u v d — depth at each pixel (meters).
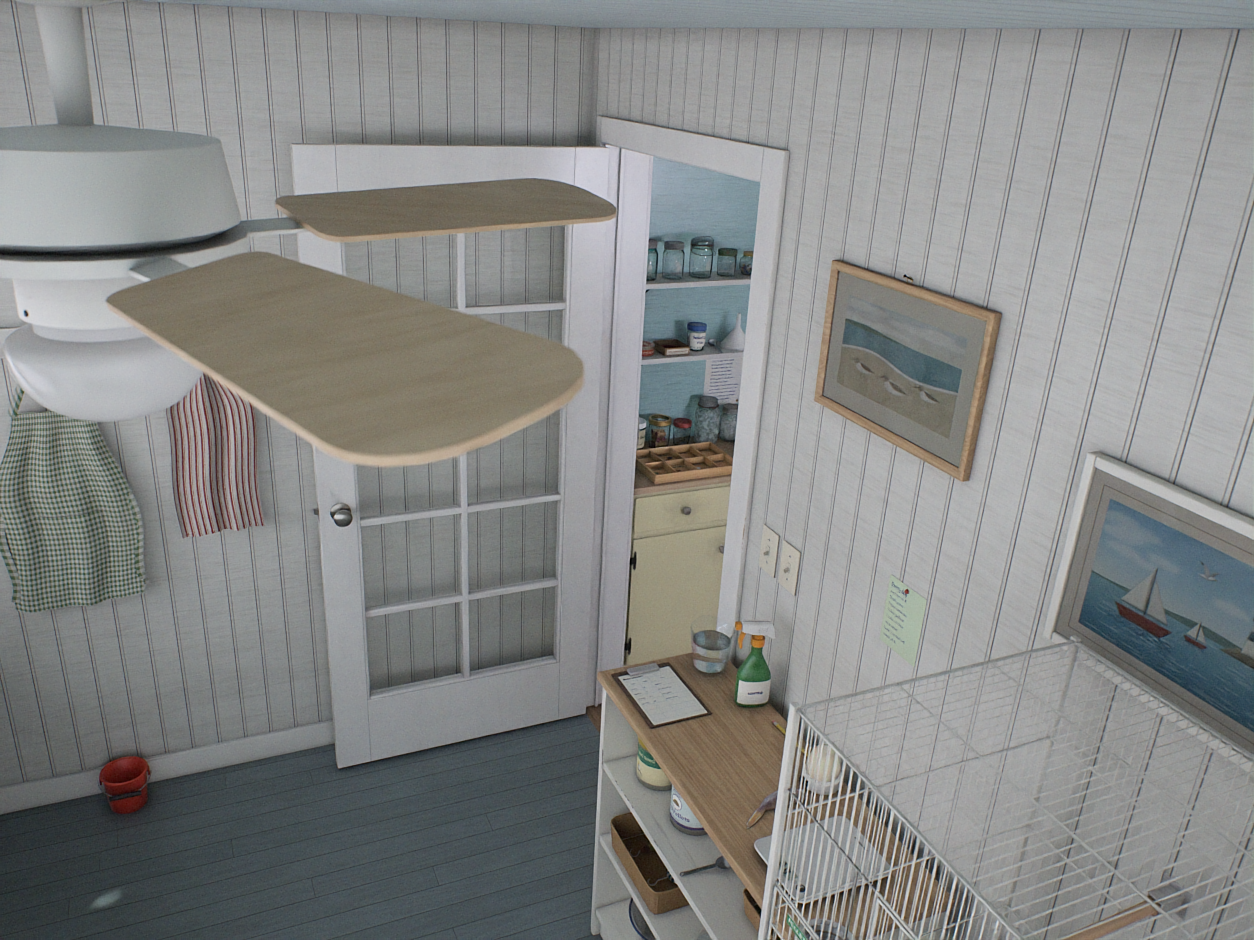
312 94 2.769
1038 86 1.545
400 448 0.423
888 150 1.875
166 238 0.720
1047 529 1.631
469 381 0.475
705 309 3.927
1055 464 1.601
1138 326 1.434
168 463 2.984
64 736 3.170
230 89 2.685
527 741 3.618
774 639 2.460
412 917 2.867
